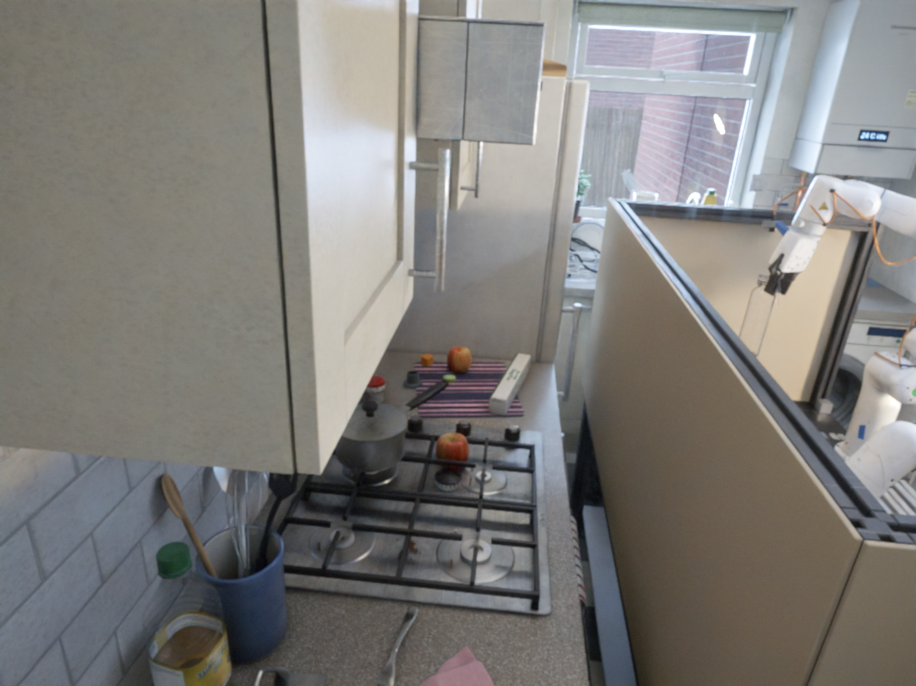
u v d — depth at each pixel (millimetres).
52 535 634
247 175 356
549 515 1248
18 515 586
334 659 915
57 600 650
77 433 439
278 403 415
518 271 1837
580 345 2834
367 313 545
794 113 2896
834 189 1452
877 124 2624
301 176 355
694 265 1972
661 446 1059
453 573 1076
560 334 2814
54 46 338
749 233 1917
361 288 546
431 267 1856
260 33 326
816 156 2701
